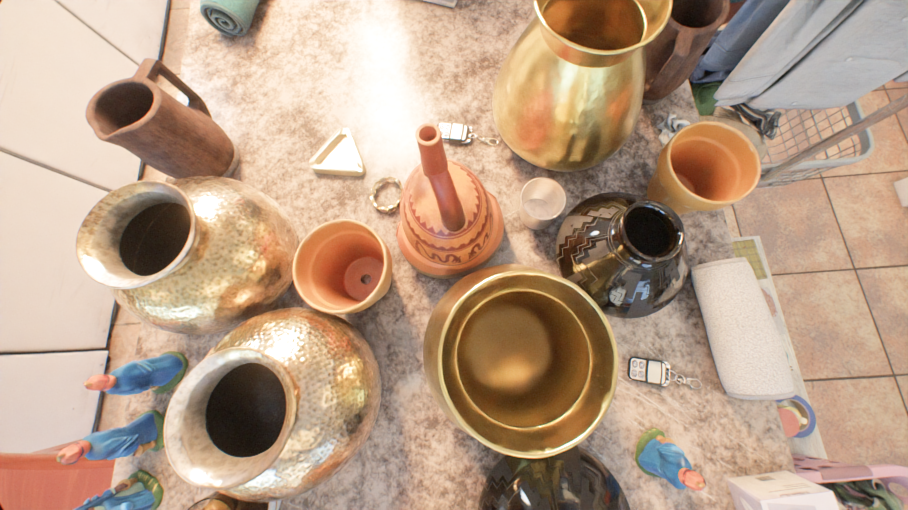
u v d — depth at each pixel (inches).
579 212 21.43
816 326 56.70
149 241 21.82
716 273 21.14
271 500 16.04
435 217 17.80
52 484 26.86
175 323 17.98
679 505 20.52
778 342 19.72
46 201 50.86
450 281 24.14
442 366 12.45
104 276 16.04
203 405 15.36
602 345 12.95
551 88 18.48
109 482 26.80
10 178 47.10
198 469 14.04
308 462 15.52
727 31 27.62
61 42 54.40
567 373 21.40
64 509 26.42
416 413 22.10
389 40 29.33
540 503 16.34
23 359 46.59
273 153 26.94
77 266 54.05
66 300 52.31
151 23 70.40
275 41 29.59
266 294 19.80
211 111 28.01
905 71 28.46
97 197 57.58
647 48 23.06
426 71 28.46
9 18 47.44
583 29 23.09
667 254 17.62
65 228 52.88
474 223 18.48
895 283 58.11
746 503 19.39
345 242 22.08
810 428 35.97
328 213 25.59
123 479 20.55
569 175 25.88
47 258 50.46
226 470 14.19
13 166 47.51
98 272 16.10
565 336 22.11
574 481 17.02
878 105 66.29
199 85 28.65
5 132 46.87
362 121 27.44
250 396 21.20
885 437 52.60
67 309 52.34
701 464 21.01
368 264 24.11
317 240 20.60
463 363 22.46
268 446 20.42
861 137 36.26
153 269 22.01
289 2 30.59
